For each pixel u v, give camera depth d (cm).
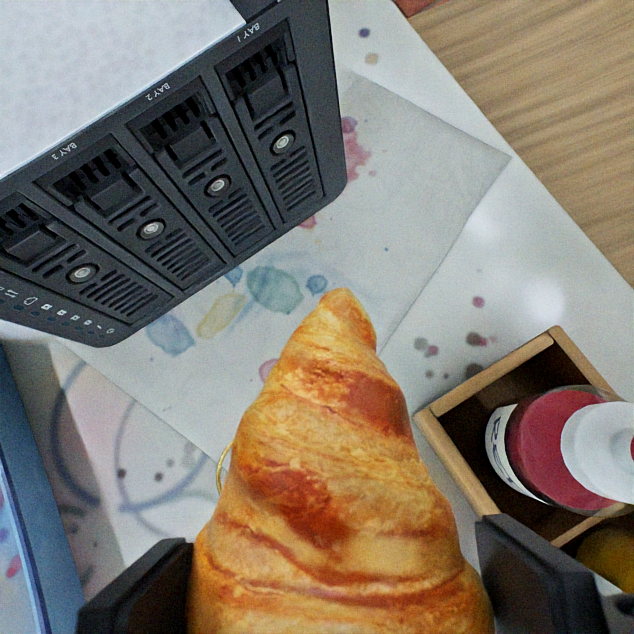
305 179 31.1
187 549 11.0
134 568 9.4
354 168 36.4
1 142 18.9
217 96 21.1
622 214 44.0
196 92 20.9
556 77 47.9
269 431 10.1
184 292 34.1
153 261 28.8
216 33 19.1
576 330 31.9
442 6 51.4
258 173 27.4
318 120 26.6
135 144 20.7
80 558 32.0
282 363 11.1
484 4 50.8
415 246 34.4
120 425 33.9
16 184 19.1
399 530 9.5
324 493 9.2
